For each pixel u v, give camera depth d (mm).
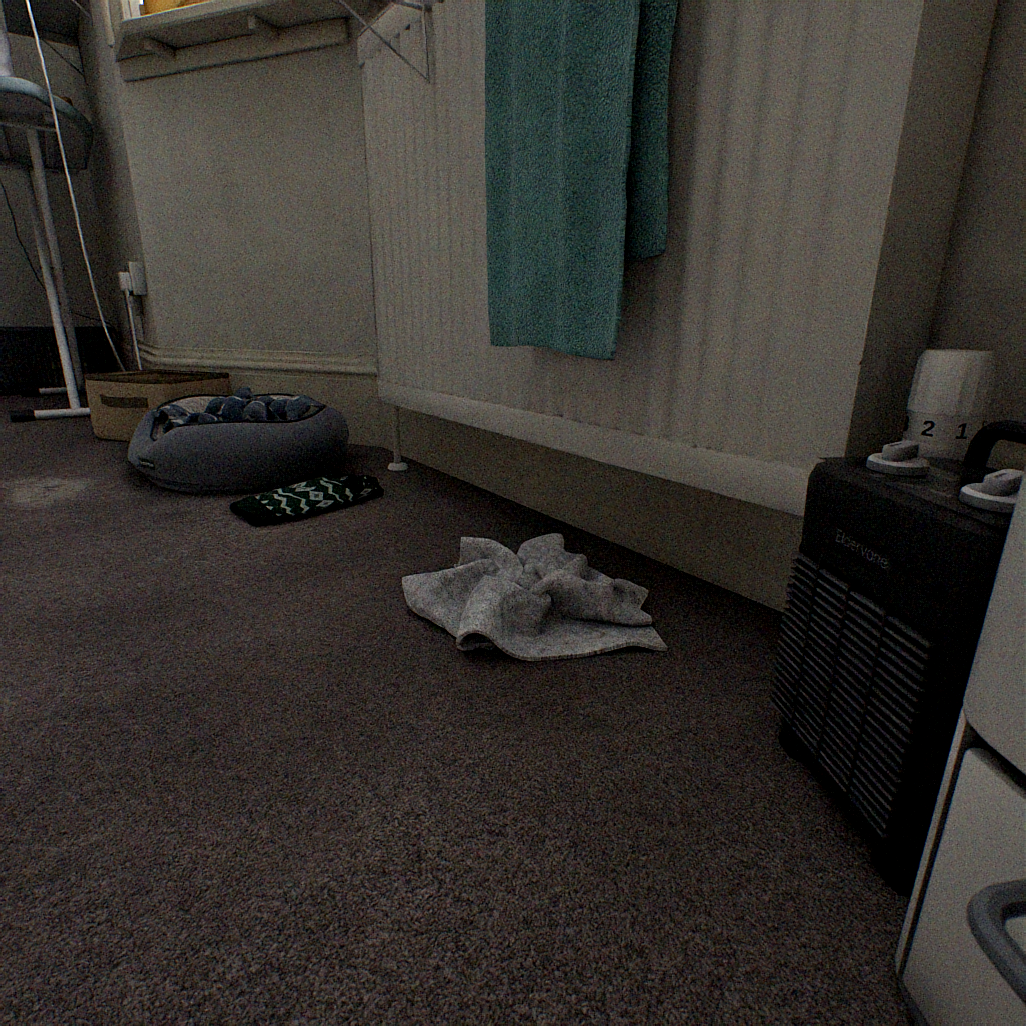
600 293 583
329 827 388
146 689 528
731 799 413
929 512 307
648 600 704
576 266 594
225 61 1383
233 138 1448
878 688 339
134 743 461
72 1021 280
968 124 460
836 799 392
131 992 292
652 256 601
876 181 431
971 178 495
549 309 638
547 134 594
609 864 363
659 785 425
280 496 992
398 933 322
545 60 578
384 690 530
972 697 242
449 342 943
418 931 323
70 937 318
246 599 696
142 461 1090
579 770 439
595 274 587
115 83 1530
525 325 661
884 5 408
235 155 1459
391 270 1062
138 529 918
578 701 517
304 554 829
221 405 1314
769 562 681
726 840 381
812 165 462
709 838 382
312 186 1408
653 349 614
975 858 240
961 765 247
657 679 550
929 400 449
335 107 1335
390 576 762
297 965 305
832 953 314
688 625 647
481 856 368
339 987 295
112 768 436
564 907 337
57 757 446
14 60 2386
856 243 449
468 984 297
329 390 1523
